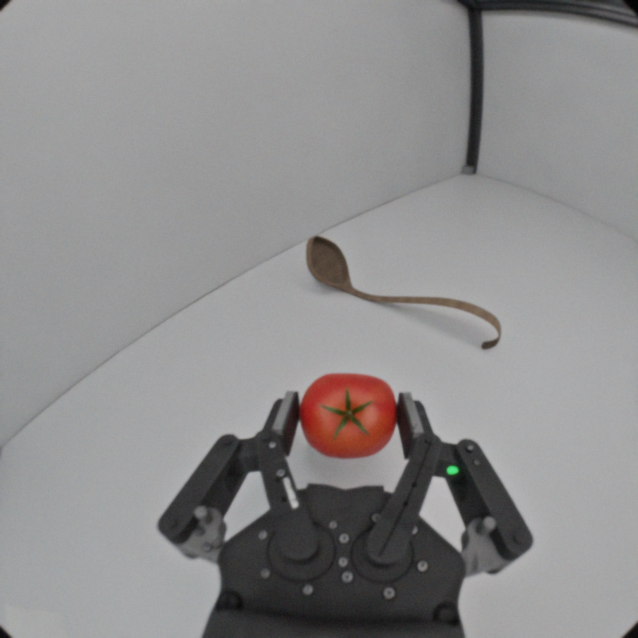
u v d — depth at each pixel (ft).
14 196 0.533
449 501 0.586
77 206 0.788
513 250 1.398
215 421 0.913
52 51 0.295
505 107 1.835
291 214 1.623
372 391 0.444
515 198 2.051
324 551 0.190
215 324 1.319
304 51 0.975
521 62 1.297
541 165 1.932
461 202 2.020
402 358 0.992
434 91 1.684
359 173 1.772
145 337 1.346
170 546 0.561
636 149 0.855
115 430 0.909
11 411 0.833
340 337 1.124
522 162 2.114
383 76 1.342
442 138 2.126
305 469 0.746
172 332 1.334
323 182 1.630
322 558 0.183
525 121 1.758
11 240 0.604
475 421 0.746
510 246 1.434
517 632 0.211
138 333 1.339
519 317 1.014
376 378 0.488
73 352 1.075
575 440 0.566
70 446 0.842
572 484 0.471
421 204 2.046
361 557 0.180
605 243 1.332
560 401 0.687
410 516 0.207
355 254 1.580
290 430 0.422
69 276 0.906
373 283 1.350
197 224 1.265
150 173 0.953
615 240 1.348
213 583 0.478
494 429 0.706
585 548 0.301
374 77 1.314
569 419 0.627
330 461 0.755
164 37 0.572
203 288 1.502
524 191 2.208
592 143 1.260
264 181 1.372
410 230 1.718
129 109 0.708
